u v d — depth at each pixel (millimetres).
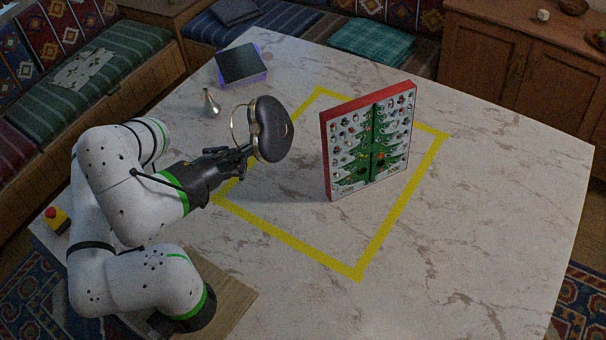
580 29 1677
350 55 1757
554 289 1036
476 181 1295
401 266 1141
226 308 1092
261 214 1291
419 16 2290
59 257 1244
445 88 1581
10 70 2300
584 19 1733
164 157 1479
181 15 2691
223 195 1349
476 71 2022
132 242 754
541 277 1065
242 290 1122
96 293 885
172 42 2752
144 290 893
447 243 1170
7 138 2166
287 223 1263
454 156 1367
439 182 1307
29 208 2236
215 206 1324
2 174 2008
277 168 1400
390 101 1104
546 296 1028
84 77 2434
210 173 876
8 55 2257
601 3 1750
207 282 1145
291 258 1188
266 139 1022
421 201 1269
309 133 1488
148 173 1438
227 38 2538
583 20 1727
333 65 1722
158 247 940
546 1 1842
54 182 2343
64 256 1245
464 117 1476
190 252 1210
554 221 1171
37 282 2016
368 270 1143
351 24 2349
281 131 1073
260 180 1375
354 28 2320
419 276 1116
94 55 2585
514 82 1920
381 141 1201
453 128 1446
